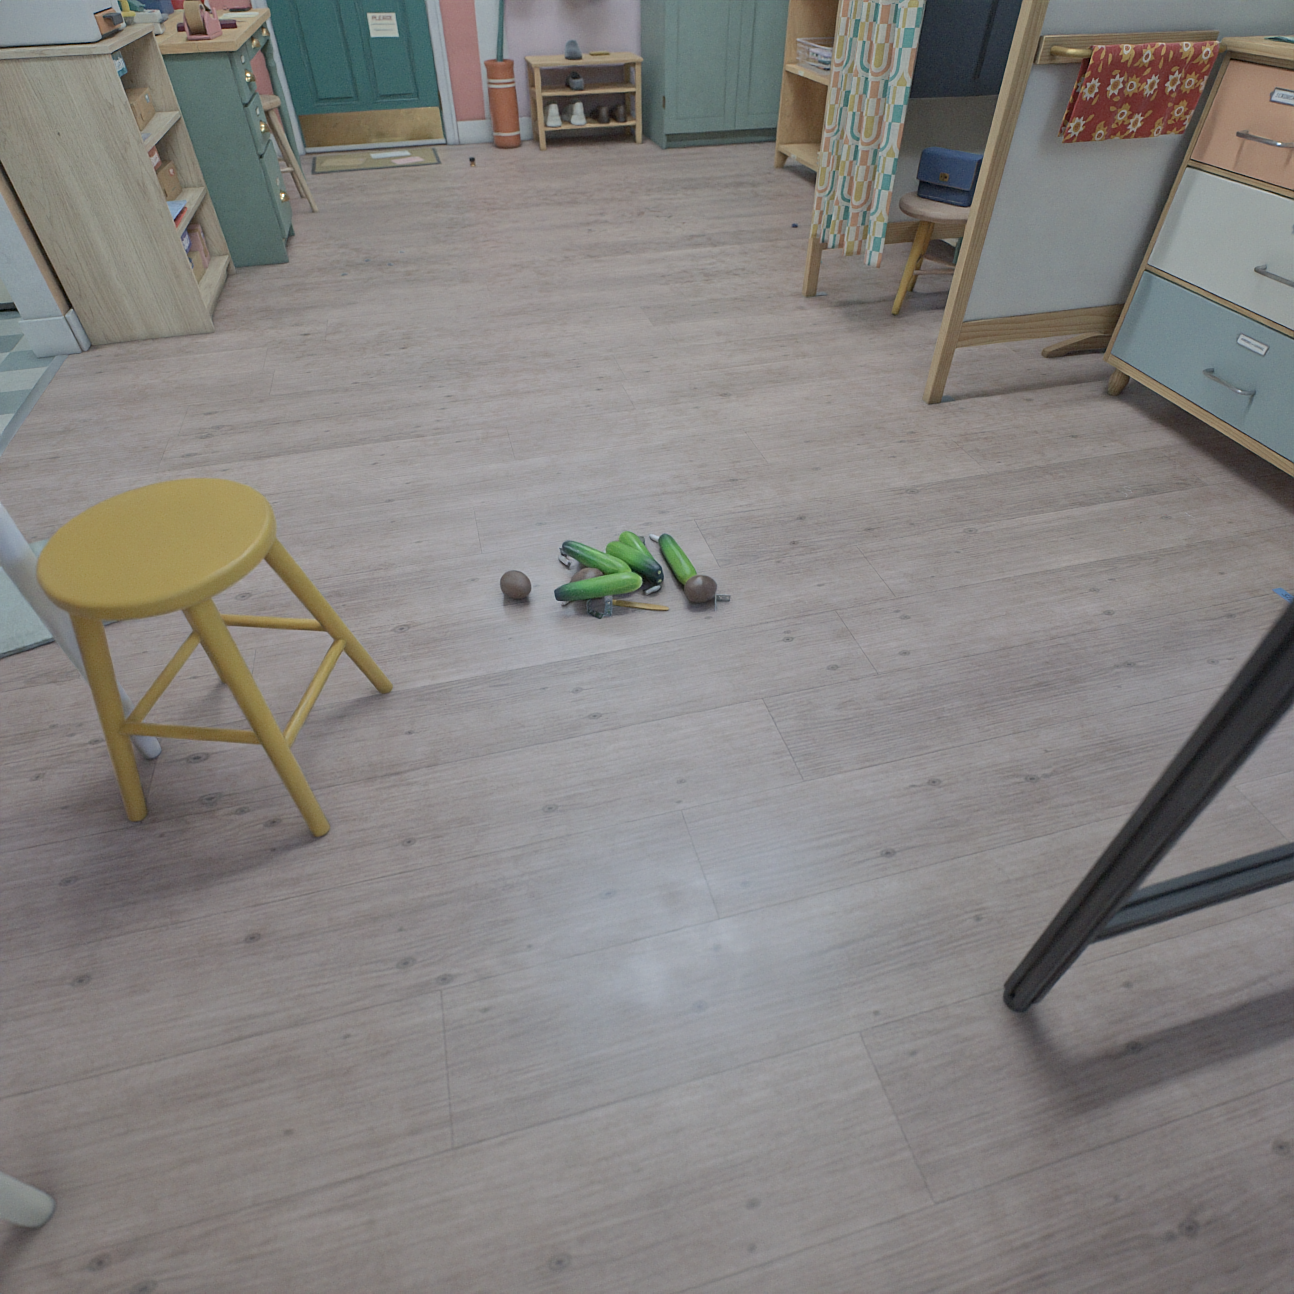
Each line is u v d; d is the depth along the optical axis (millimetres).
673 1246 834
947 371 2177
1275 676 577
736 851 1185
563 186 4043
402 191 4003
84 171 2292
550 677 1456
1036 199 1914
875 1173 880
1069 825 1212
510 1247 834
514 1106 934
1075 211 1962
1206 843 1186
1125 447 2055
